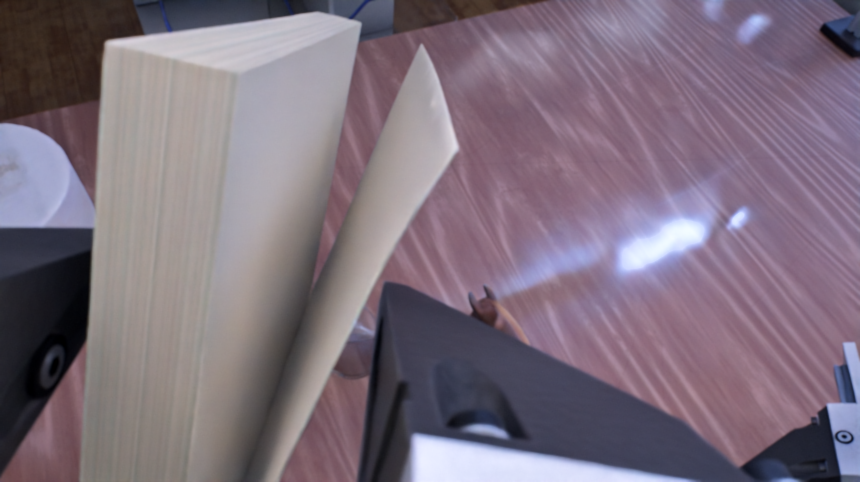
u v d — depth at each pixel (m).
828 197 0.665
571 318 0.561
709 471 0.056
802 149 0.703
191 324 0.079
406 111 0.169
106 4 2.076
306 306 0.245
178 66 0.069
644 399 0.522
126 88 0.069
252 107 0.079
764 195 0.660
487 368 0.072
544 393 0.068
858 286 0.602
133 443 0.086
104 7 2.067
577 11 0.822
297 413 0.102
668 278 0.592
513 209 0.627
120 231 0.075
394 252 0.588
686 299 0.580
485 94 0.720
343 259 0.158
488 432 0.053
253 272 0.105
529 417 0.059
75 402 0.488
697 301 0.580
